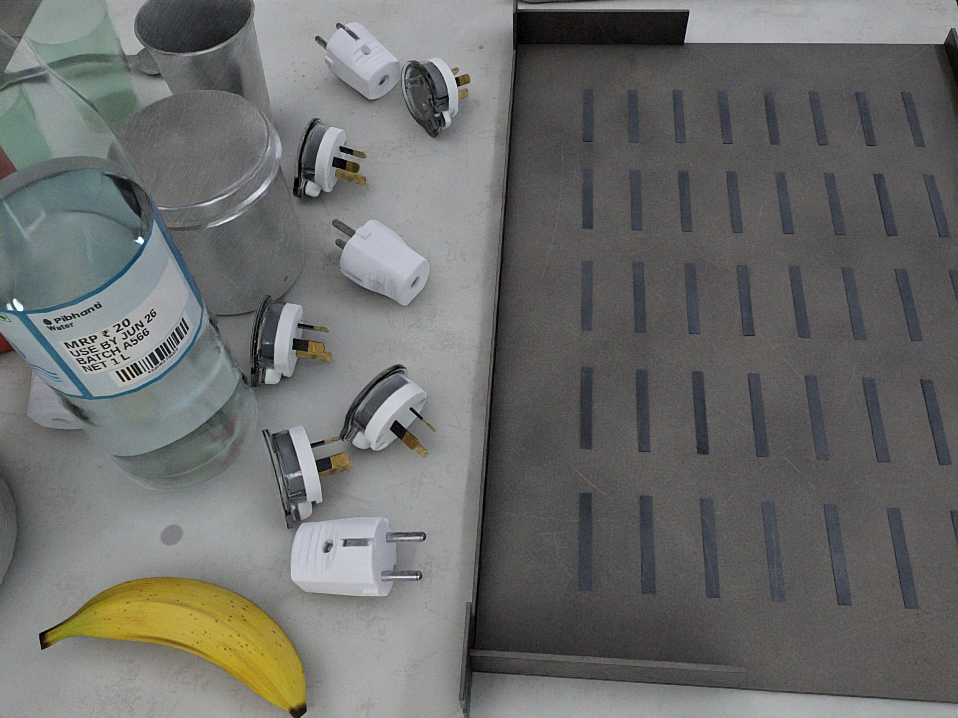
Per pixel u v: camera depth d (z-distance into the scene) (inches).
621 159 22.48
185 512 18.02
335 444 18.67
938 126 22.51
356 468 18.35
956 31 24.56
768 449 17.95
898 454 17.74
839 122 22.77
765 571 16.62
